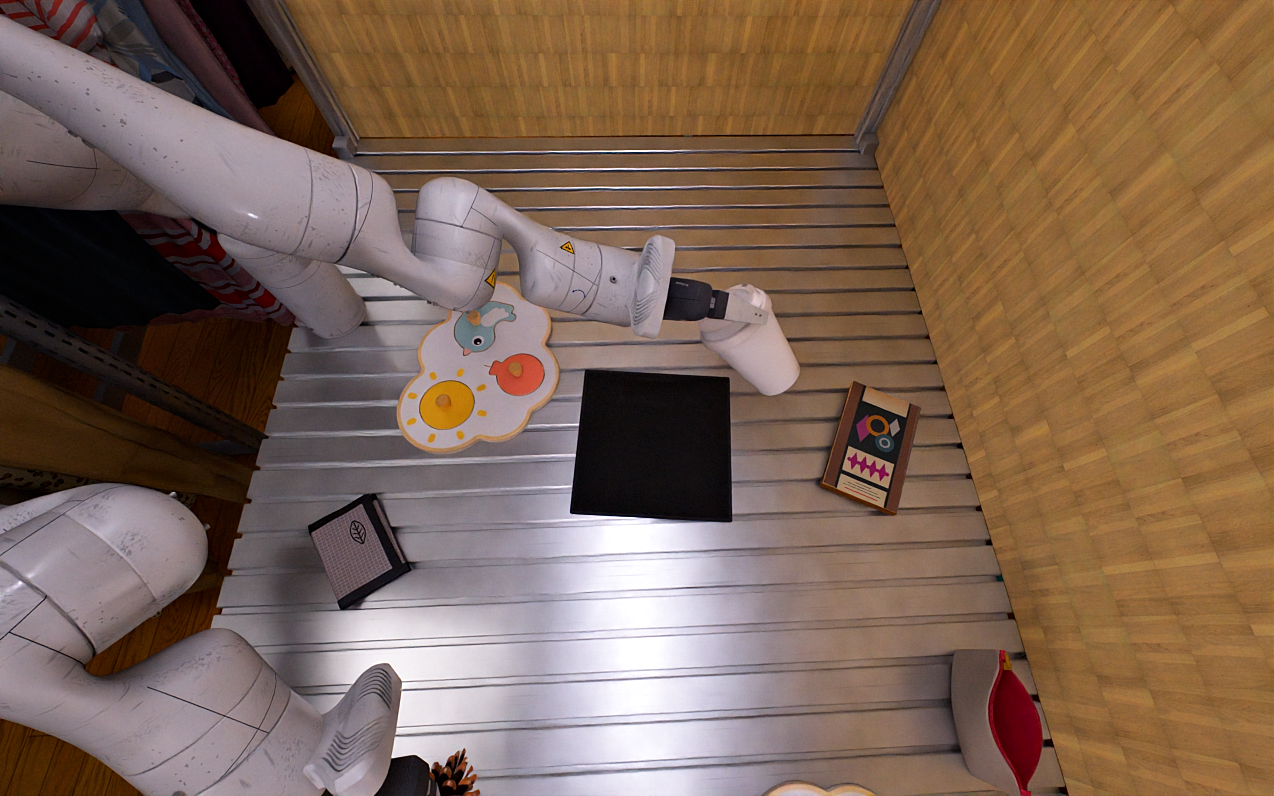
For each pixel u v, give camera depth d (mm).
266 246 323
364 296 834
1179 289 456
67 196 341
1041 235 604
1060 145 575
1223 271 422
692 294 488
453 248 397
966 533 705
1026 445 636
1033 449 625
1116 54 508
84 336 1667
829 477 711
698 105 948
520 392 760
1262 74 393
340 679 615
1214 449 432
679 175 960
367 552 662
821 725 609
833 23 827
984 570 686
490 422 740
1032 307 621
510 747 592
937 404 783
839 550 703
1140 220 489
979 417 719
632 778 583
